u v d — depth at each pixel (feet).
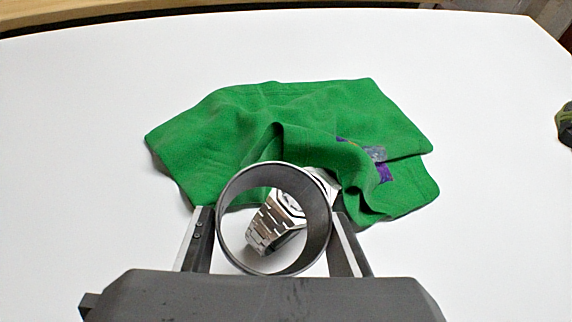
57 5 1.482
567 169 1.371
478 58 1.800
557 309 0.935
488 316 0.894
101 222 0.875
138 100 1.161
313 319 0.278
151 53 1.324
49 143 0.989
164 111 1.151
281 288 0.308
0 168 0.901
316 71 1.431
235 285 0.306
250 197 0.946
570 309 0.940
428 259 0.982
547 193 1.249
